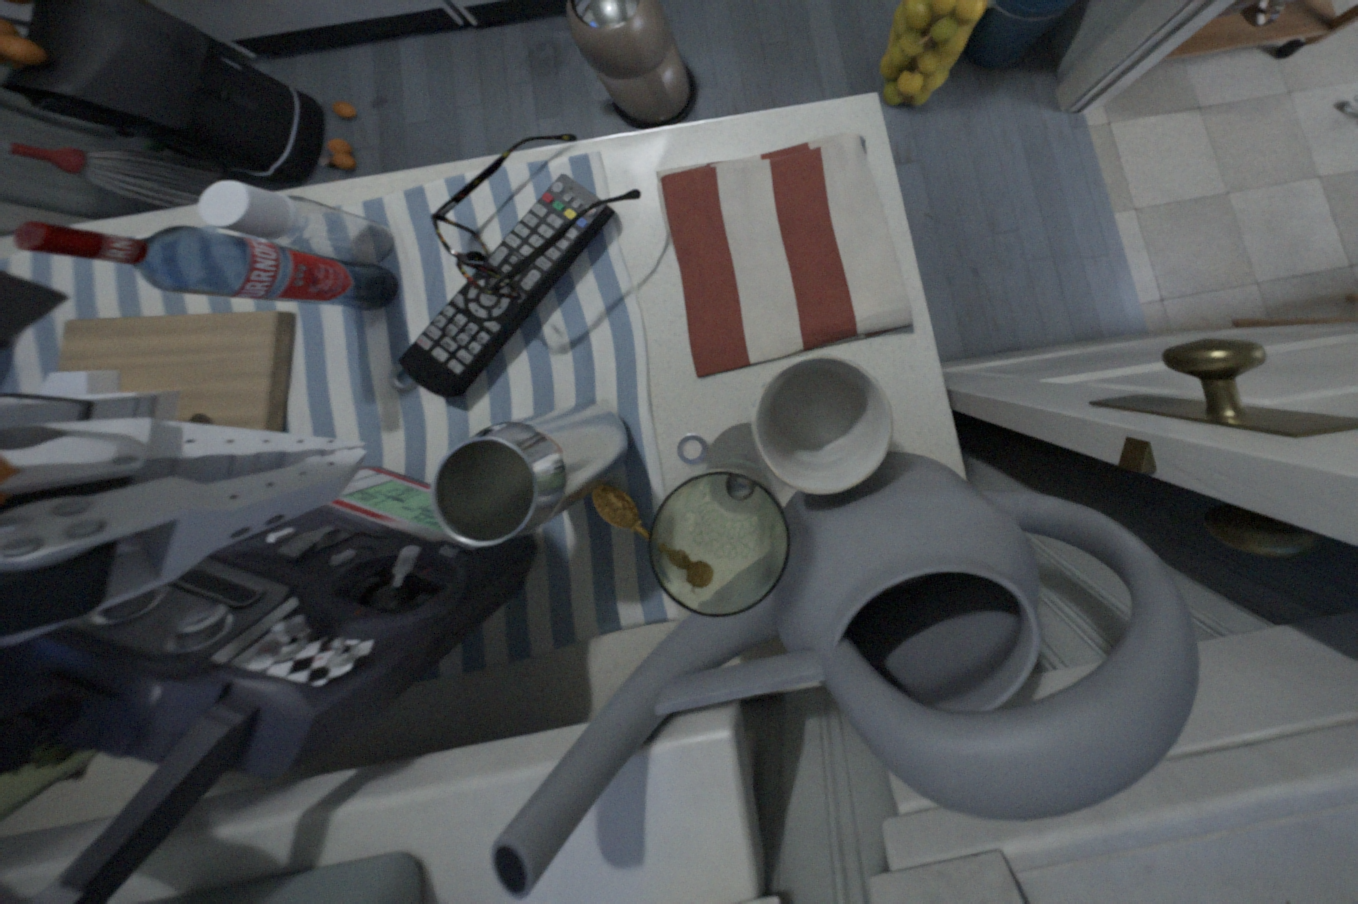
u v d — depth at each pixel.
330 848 0.185
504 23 1.354
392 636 0.195
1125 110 1.320
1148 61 1.086
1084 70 1.201
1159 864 0.184
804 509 0.269
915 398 0.328
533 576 0.311
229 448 0.174
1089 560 0.398
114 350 0.317
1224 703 0.231
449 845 0.185
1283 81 1.332
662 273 0.340
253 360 0.317
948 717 0.136
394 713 0.301
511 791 0.187
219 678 0.162
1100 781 0.120
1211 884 0.183
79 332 0.319
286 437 0.190
